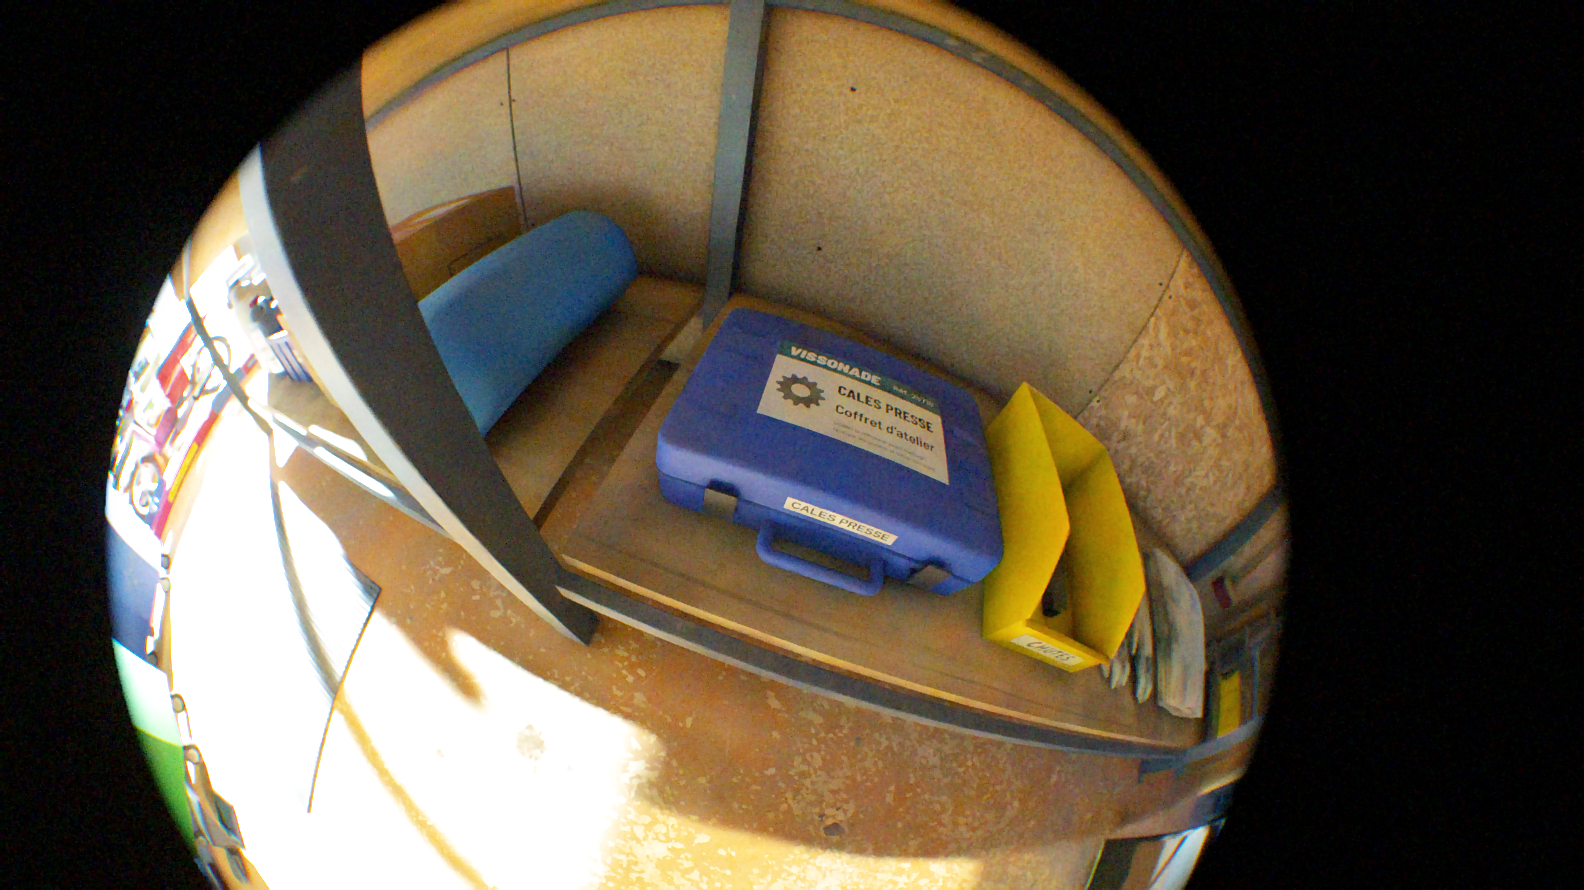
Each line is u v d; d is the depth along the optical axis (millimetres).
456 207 301
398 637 492
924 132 212
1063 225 199
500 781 417
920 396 346
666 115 310
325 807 312
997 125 128
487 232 366
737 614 324
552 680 494
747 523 349
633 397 747
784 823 418
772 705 497
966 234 326
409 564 552
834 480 283
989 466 311
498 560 245
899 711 313
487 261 296
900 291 471
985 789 422
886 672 305
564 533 599
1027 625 255
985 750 455
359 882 256
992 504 288
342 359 83
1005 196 230
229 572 463
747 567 345
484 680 482
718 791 439
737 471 289
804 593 336
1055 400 456
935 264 399
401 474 162
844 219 404
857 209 380
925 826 404
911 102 174
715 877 378
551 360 429
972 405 356
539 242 326
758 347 357
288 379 511
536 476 378
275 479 622
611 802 423
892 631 322
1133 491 447
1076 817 349
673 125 327
